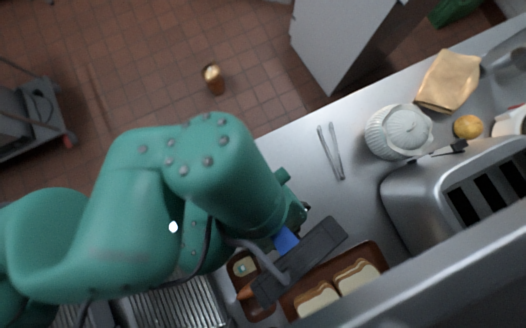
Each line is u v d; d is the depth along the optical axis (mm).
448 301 130
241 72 1653
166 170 153
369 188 613
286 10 1735
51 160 1556
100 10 1753
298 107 1602
